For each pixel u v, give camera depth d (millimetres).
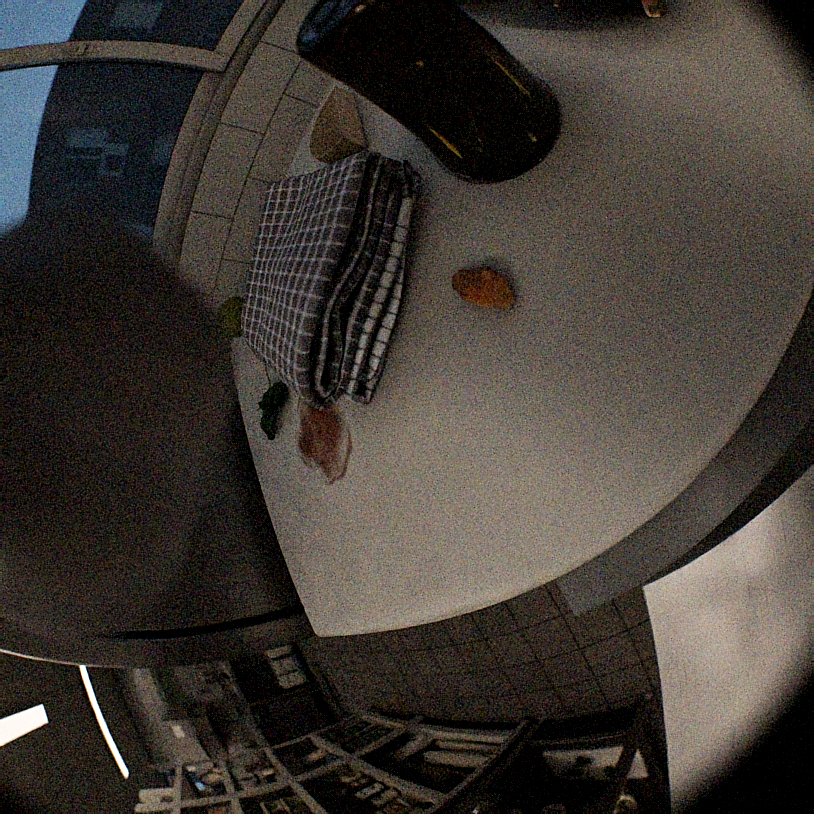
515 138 99
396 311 192
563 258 108
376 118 230
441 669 902
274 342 208
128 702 1002
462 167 135
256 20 298
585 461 96
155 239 613
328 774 552
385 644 1257
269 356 218
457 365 161
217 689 1719
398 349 202
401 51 62
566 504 100
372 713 1077
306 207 195
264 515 480
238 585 360
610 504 82
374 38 57
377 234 168
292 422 337
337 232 157
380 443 211
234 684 1554
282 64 359
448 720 714
